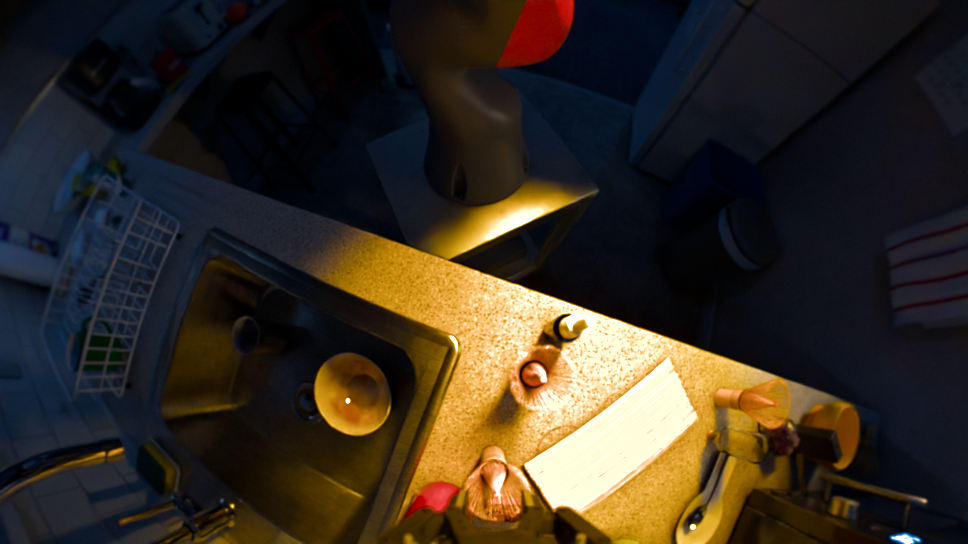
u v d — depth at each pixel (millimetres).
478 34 261
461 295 380
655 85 1215
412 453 321
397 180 626
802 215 715
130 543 146
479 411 340
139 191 457
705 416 325
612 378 347
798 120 683
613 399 340
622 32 1928
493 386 348
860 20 273
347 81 1723
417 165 636
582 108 1613
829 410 267
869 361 358
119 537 140
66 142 389
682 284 1224
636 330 364
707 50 690
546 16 235
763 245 775
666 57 1093
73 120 387
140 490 230
